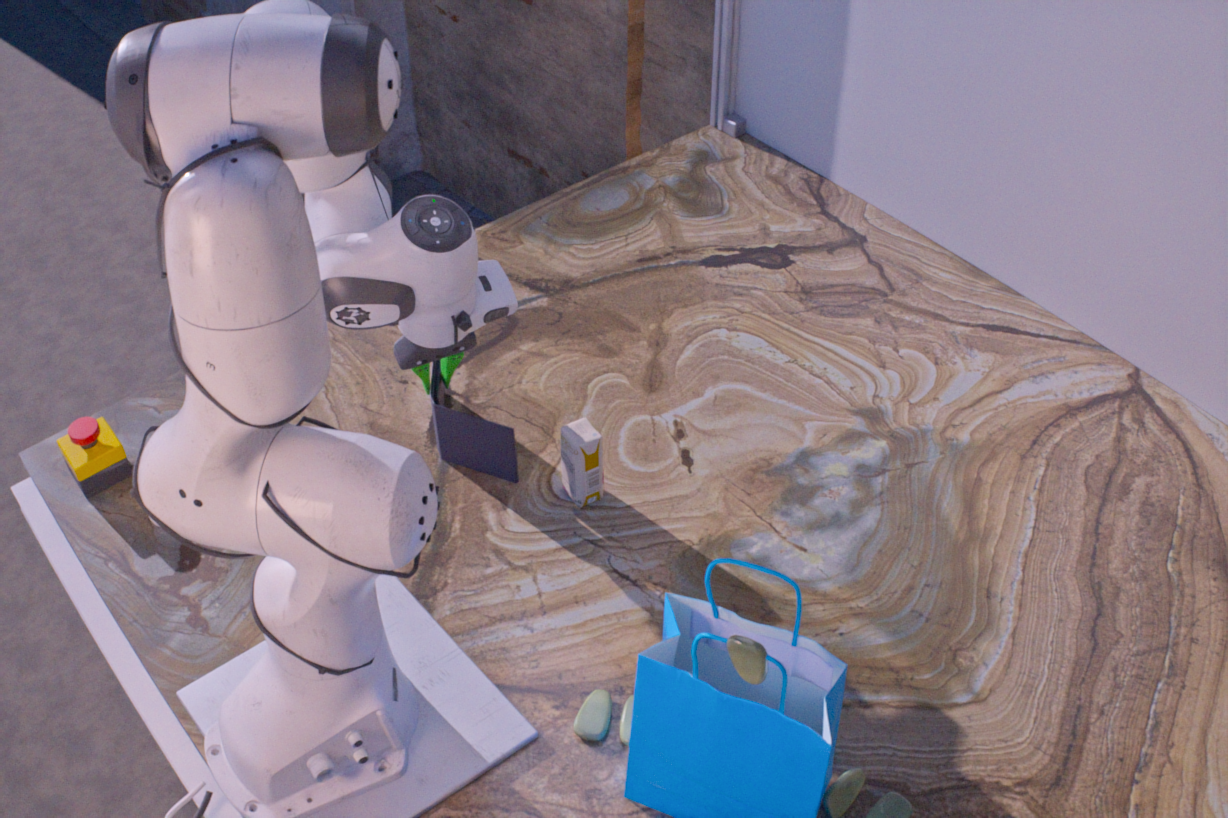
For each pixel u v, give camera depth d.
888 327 1.672
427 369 1.415
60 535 1.400
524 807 1.148
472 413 1.550
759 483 1.460
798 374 1.602
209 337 0.829
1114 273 1.574
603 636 1.298
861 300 1.716
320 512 0.923
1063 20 1.453
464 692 1.233
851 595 1.335
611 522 1.416
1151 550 1.373
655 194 1.911
